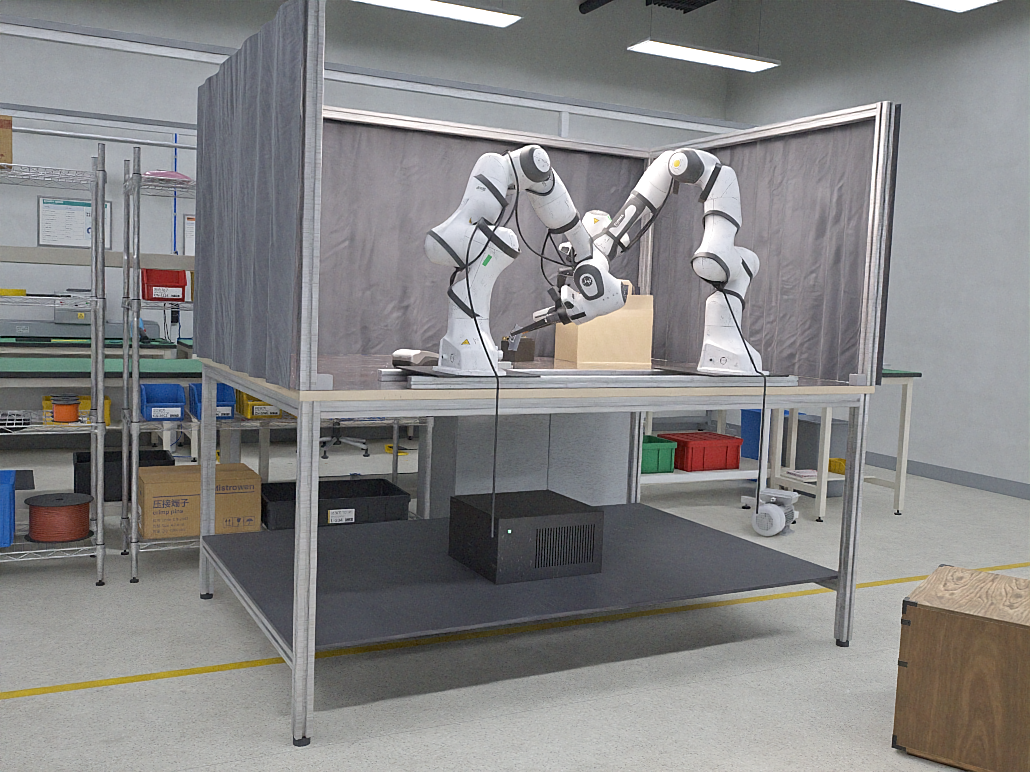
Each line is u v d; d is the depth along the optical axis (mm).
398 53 7259
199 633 3109
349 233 3645
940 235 6587
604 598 2877
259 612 2671
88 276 6468
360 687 2732
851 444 3179
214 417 3403
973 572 2700
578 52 7924
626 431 4507
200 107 3246
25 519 3903
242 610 3348
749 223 3711
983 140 6287
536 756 2359
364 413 2355
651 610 3526
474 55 7528
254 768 2245
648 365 3755
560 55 7854
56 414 3507
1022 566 4371
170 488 3680
